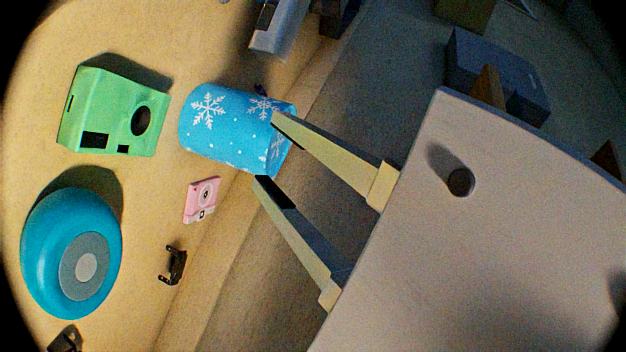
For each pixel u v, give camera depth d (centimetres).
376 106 75.2
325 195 60.3
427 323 6.1
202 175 44.1
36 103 12.3
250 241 53.7
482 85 43.7
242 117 32.0
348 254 54.3
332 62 80.6
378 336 7.2
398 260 6.9
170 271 40.9
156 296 38.3
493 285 5.0
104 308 25.5
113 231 20.3
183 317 43.0
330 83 78.2
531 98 73.8
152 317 37.8
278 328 46.0
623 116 111.5
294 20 37.1
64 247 14.6
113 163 23.7
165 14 22.5
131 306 31.5
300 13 38.0
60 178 16.9
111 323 27.0
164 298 41.0
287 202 14.6
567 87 104.8
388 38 95.1
